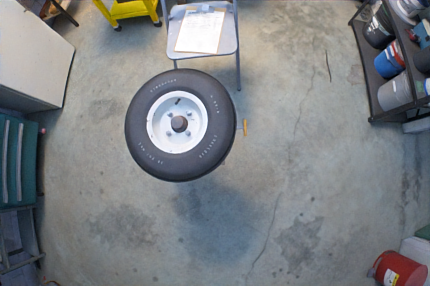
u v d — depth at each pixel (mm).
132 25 1407
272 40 1397
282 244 1240
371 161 1307
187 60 1370
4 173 761
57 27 1422
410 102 885
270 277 1212
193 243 1235
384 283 1028
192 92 649
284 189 1281
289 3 1444
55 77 1163
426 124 1065
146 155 618
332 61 1387
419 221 1253
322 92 1357
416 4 735
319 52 1393
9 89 739
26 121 1019
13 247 947
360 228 1252
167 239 1234
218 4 931
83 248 1206
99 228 1230
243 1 1438
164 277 1201
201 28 907
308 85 1360
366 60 1312
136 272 1200
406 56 858
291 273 1216
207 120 642
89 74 1357
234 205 1266
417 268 824
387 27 1056
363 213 1265
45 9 1164
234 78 1357
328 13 1443
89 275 1179
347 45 1409
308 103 1345
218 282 1205
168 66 1364
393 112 1046
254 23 1412
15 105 1020
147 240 1230
